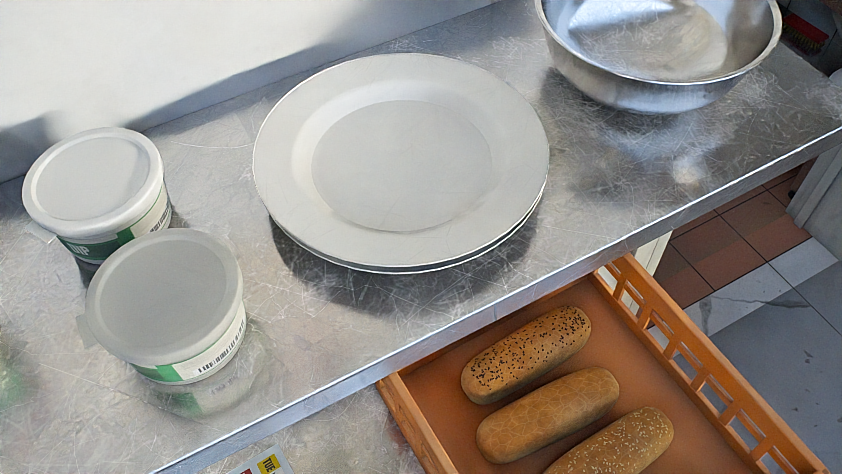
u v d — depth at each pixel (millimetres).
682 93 473
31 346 425
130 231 440
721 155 509
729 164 503
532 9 613
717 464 887
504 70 566
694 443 904
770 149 511
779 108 536
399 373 954
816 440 1723
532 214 479
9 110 469
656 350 965
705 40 563
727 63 540
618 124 528
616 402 939
